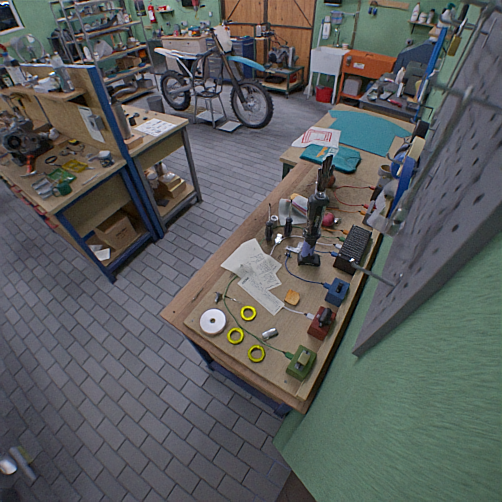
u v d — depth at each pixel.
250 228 1.142
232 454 1.261
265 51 4.745
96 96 1.280
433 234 0.285
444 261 0.213
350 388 0.382
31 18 3.905
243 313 0.872
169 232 2.322
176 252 2.171
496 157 0.181
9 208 2.647
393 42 3.438
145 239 2.114
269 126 3.663
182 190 2.449
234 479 1.183
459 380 0.135
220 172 2.911
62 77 1.173
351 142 1.710
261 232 1.109
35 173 1.538
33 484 1.100
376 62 3.364
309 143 1.649
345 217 1.163
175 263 2.101
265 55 4.808
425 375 0.180
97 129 1.427
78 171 1.516
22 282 1.975
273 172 2.892
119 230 1.927
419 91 1.967
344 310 0.823
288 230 1.045
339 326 0.789
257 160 3.058
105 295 1.904
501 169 0.165
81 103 1.351
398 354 0.261
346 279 0.951
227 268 0.993
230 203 2.559
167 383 1.505
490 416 0.098
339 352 0.712
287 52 4.041
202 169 2.961
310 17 3.890
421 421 0.151
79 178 1.481
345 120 1.948
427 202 0.394
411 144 0.576
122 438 1.291
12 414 1.322
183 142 2.049
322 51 4.021
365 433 0.229
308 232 0.845
